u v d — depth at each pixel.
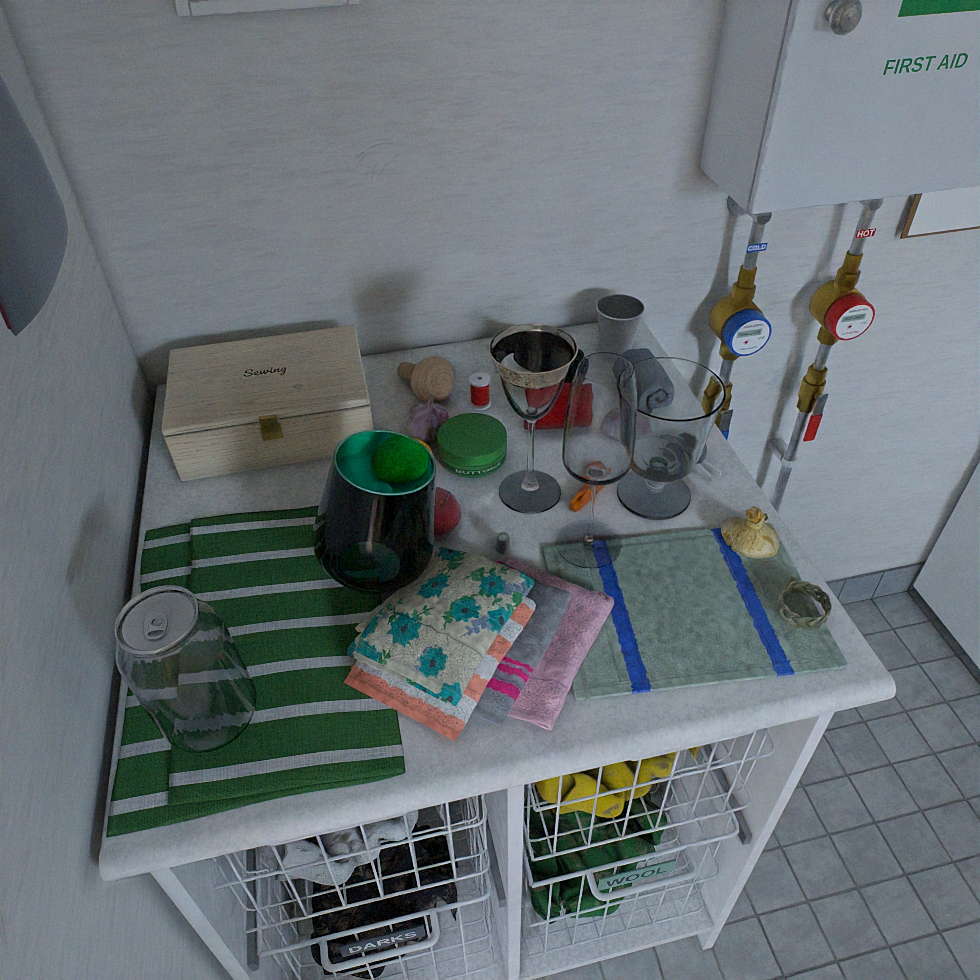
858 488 1.660
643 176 1.083
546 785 1.011
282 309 1.092
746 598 0.825
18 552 0.626
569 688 0.741
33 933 0.548
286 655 0.783
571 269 1.154
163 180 0.946
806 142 0.936
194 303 1.057
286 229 1.019
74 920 0.613
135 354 1.083
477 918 1.334
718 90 1.010
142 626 0.629
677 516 0.918
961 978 1.363
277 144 0.949
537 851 1.339
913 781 1.617
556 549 0.878
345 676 0.766
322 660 0.780
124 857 0.649
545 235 1.109
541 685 0.739
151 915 0.780
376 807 0.680
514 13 0.913
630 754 0.718
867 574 1.883
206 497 0.953
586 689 0.750
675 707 0.739
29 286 0.611
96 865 0.671
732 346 1.188
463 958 1.255
